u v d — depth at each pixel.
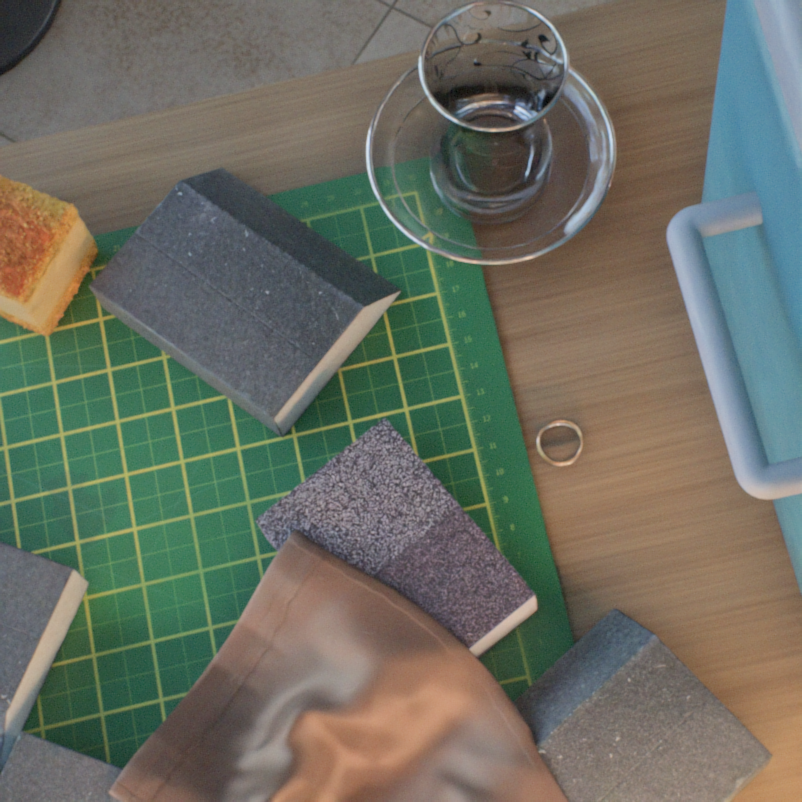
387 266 0.824
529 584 0.767
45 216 0.798
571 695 0.729
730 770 0.708
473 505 0.781
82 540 0.793
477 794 0.712
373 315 0.806
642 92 0.845
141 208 0.850
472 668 0.730
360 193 0.839
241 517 0.789
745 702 0.744
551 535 0.776
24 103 1.926
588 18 0.862
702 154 0.831
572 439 0.790
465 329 0.810
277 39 1.924
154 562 0.786
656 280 0.812
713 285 0.643
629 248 0.819
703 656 0.752
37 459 0.808
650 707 0.719
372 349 0.811
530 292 0.816
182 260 0.807
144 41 1.939
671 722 0.716
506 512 0.779
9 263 0.792
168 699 0.765
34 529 0.797
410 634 0.733
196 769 0.732
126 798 0.724
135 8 1.954
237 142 0.857
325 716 0.728
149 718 0.763
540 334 0.809
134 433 0.808
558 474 0.785
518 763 0.714
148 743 0.737
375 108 0.856
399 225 0.801
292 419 0.797
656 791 0.708
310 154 0.851
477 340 0.807
